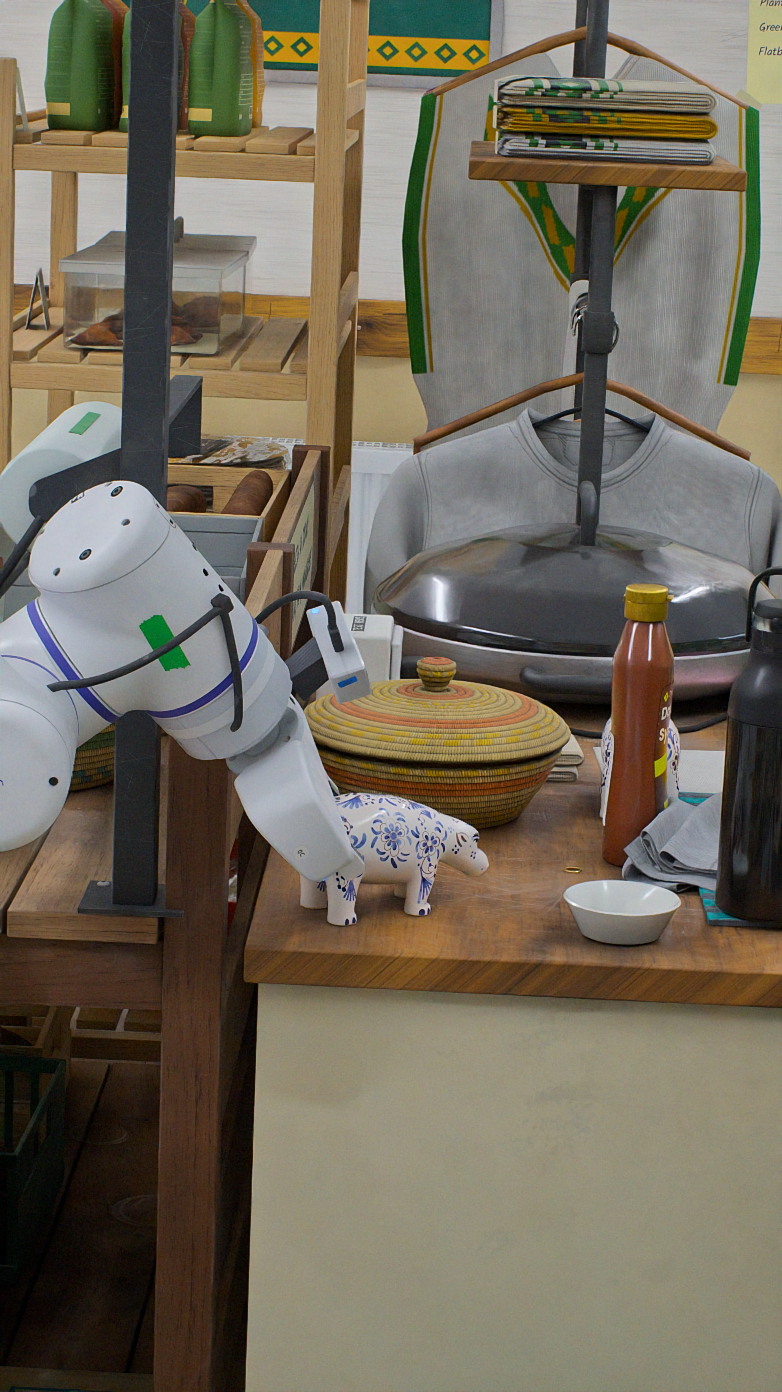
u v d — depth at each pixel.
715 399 3.865
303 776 2.047
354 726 2.403
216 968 2.244
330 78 3.607
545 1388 2.192
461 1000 2.126
